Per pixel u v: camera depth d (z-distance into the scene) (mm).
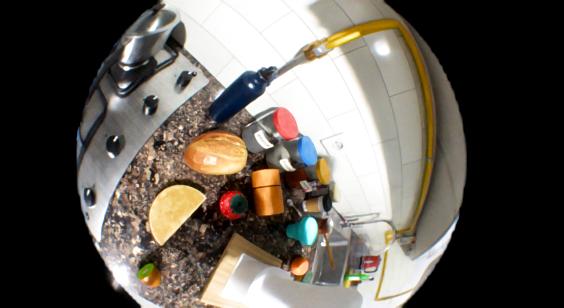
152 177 236
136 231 180
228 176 374
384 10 109
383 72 256
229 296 251
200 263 255
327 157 539
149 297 122
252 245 354
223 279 266
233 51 331
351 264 932
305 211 588
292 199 543
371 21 152
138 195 205
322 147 511
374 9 129
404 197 568
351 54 259
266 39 290
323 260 930
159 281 146
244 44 311
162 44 208
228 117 369
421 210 591
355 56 259
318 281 825
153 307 400
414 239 771
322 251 950
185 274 220
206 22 262
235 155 308
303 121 454
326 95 366
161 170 254
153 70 240
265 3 209
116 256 115
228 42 311
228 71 384
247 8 226
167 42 265
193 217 281
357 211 790
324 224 525
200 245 271
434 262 63
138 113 224
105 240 107
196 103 346
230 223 342
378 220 677
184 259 234
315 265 554
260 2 208
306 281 440
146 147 237
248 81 275
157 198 215
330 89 349
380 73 262
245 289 232
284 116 368
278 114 350
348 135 438
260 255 362
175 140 290
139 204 202
